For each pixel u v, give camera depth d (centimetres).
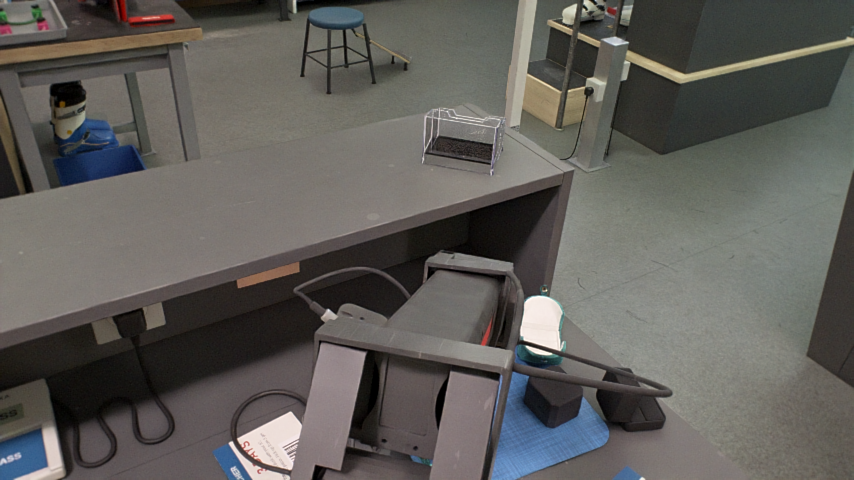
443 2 562.1
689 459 82.7
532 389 85.6
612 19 398.9
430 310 38.8
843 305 211.7
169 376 89.2
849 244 204.9
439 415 35.9
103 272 68.5
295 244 74.3
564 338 99.6
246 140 335.8
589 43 369.7
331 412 30.7
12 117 188.8
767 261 273.0
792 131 381.9
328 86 387.3
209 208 79.4
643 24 341.4
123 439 80.6
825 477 187.0
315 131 348.4
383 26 499.7
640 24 343.0
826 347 220.4
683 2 318.2
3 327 61.2
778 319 242.9
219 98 376.0
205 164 88.0
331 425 30.6
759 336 234.6
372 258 108.7
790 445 195.6
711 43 326.5
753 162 346.6
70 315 63.5
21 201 78.4
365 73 419.5
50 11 200.9
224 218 77.8
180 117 214.5
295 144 94.1
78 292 65.7
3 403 80.9
